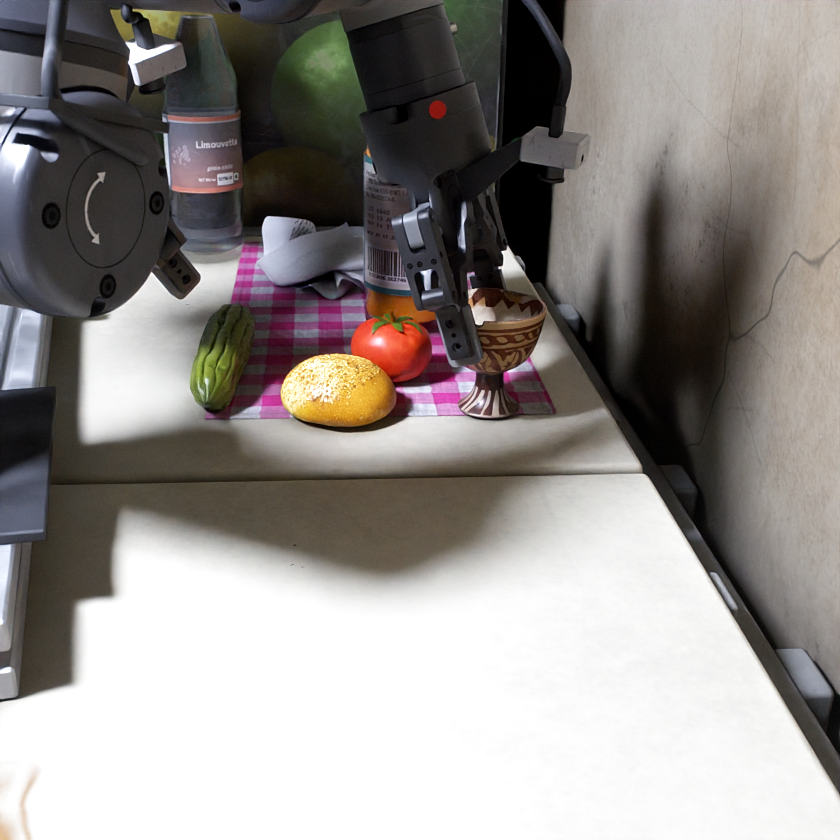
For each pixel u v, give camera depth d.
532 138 0.665
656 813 0.416
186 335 0.892
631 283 1.011
